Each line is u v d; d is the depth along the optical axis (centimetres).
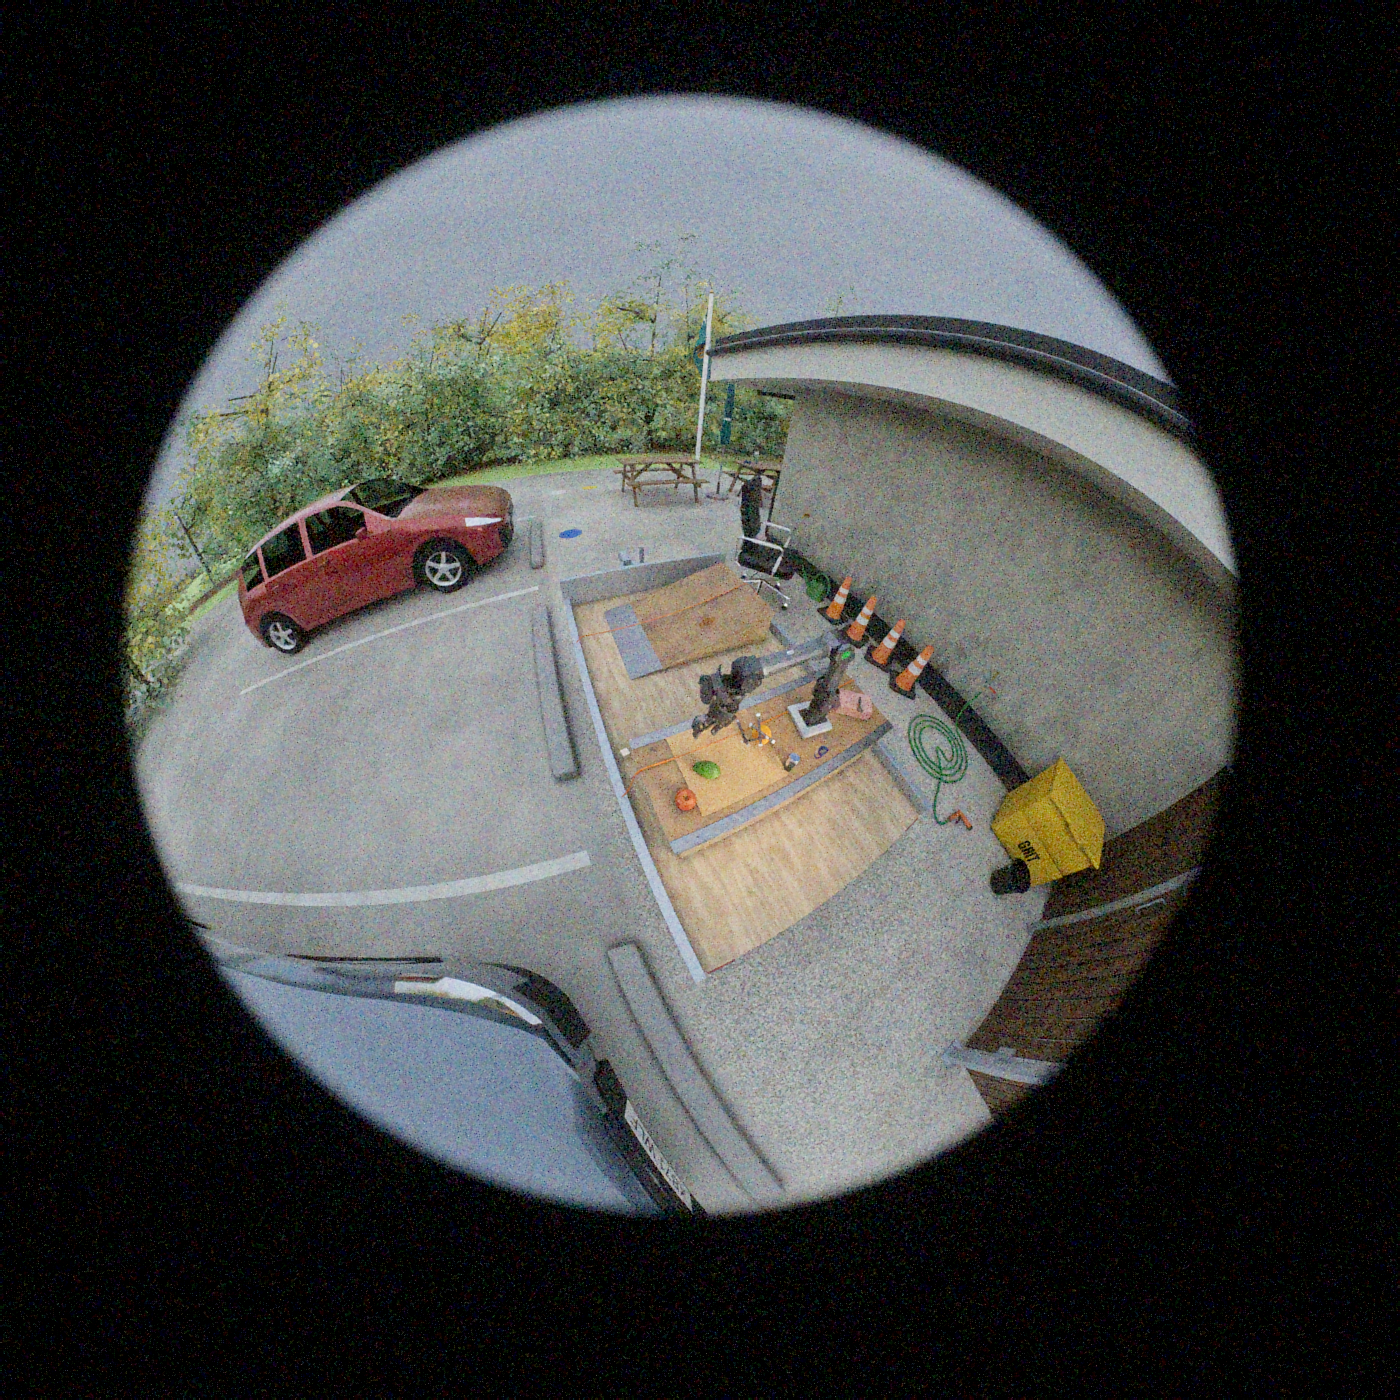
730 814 79.6
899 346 95.4
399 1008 21.9
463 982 38.8
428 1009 25.9
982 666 158.8
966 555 152.5
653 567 193.0
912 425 150.4
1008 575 126.3
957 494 142.9
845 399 190.6
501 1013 35.5
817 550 294.5
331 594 185.3
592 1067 34.6
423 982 32.8
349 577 190.5
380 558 202.5
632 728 126.5
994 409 70.8
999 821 116.1
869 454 196.8
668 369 812.9
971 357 64.9
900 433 162.6
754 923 73.6
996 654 146.5
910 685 205.9
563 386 696.5
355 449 554.2
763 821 100.2
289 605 154.8
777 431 993.8
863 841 92.4
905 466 172.0
